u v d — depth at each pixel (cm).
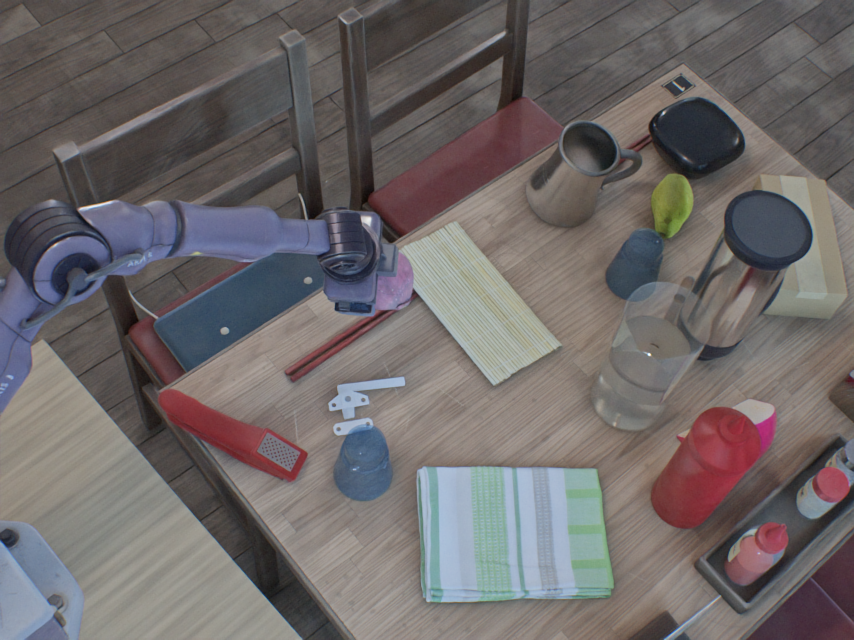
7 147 244.7
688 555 133.2
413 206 189.2
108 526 127.7
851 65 279.7
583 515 133.1
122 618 122.2
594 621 128.0
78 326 222.5
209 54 263.8
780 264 122.3
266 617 123.6
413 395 141.7
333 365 143.0
